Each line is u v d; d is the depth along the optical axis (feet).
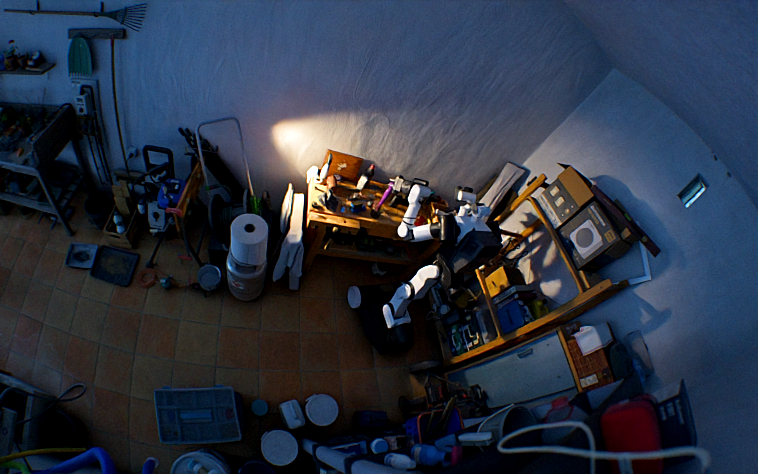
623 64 4.215
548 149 7.036
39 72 1.798
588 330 4.127
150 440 3.056
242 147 5.246
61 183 3.792
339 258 8.682
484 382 6.193
